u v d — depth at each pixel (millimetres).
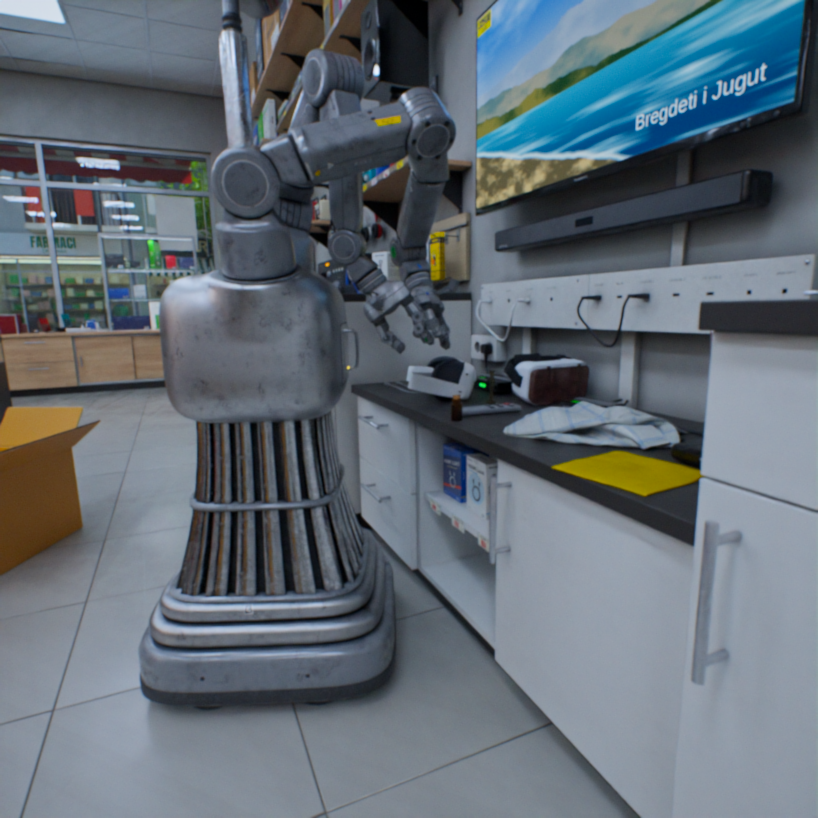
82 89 5530
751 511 502
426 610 1425
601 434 998
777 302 444
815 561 454
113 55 5025
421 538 1451
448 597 1321
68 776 934
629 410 1047
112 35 4663
